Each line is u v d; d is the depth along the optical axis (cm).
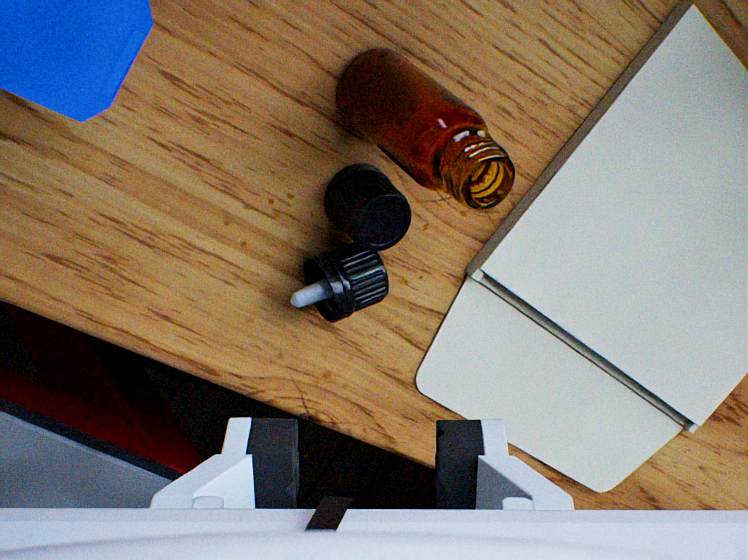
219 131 35.5
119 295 36.9
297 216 38.4
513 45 38.8
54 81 26.8
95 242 35.6
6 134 32.5
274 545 10.1
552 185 42.1
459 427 26.7
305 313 40.7
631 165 43.3
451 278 43.0
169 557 9.9
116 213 35.4
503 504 24.1
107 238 35.7
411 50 37.1
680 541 21.9
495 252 42.5
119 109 33.7
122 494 53.7
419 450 47.1
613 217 44.3
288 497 26.2
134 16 26.9
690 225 46.6
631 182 43.8
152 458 56.0
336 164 38.1
